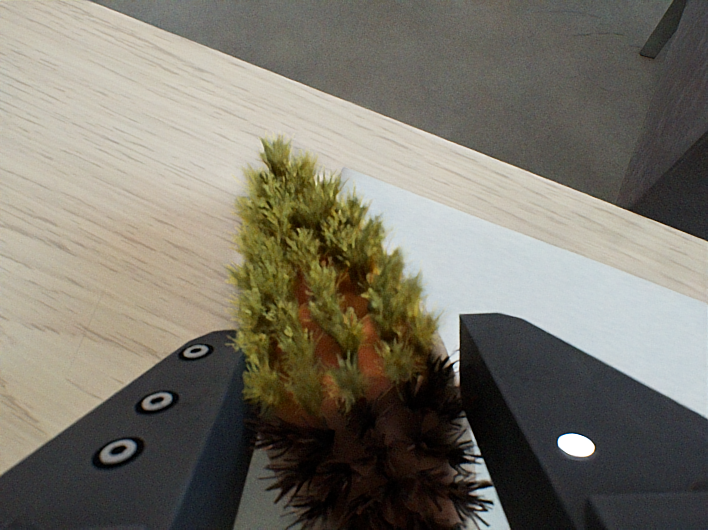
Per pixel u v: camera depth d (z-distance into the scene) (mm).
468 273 169
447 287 168
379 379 136
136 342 163
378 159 188
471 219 177
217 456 93
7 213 182
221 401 98
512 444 90
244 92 201
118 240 177
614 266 169
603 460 76
